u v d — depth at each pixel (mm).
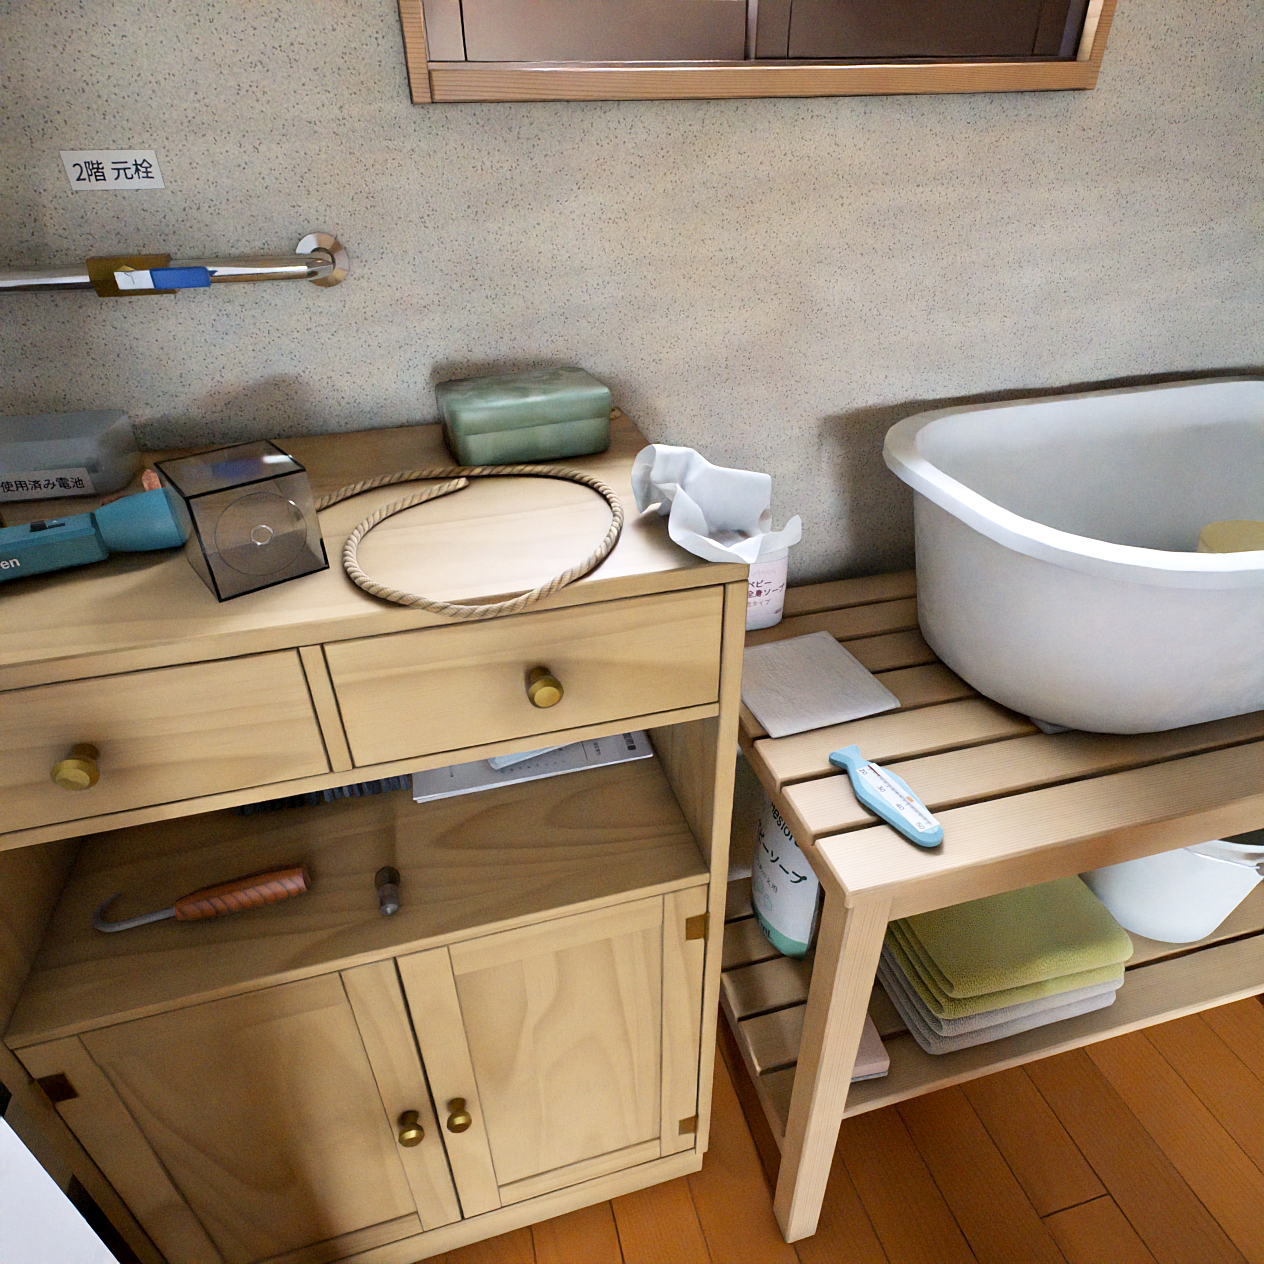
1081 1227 1031
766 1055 1039
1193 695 763
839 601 1042
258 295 761
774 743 811
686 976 840
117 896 752
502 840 801
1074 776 769
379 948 700
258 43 670
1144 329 1040
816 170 835
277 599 548
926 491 783
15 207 684
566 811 833
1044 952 996
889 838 704
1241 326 1078
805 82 772
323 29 676
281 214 734
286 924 723
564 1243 1022
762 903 1152
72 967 691
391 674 560
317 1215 894
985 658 819
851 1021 774
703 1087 965
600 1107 936
